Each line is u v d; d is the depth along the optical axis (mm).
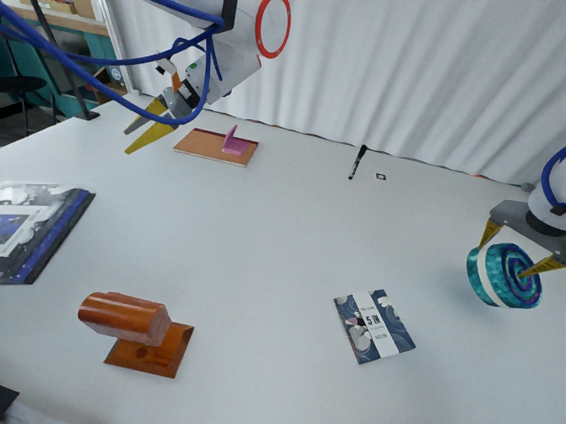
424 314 515
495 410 406
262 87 987
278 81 947
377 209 749
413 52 779
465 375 439
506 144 897
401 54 783
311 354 430
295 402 377
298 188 772
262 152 900
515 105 806
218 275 515
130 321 283
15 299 429
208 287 493
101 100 1386
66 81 1620
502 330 513
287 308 484
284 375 401
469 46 732
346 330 464
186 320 442
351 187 815
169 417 346
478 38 717
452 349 470
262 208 683
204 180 737
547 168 287
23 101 1757
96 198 625
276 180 786
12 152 710
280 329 453
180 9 226
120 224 576
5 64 1867
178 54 966
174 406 355
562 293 608
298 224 657
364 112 943
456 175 975
